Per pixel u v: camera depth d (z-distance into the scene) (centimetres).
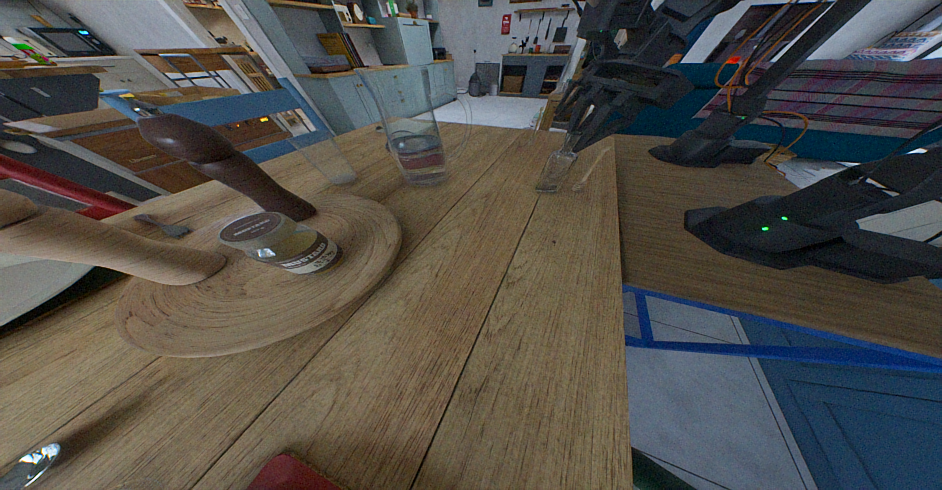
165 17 191.1
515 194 37.8
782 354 39.0
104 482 13.3
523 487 13.0
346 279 20.8
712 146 53.7
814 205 28.4
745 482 54.9
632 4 16.1
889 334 24.6
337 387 16.8
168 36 209.7
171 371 17.8
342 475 13.4
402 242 29.0
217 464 13.8
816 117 162.9
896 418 47.9
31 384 17.2
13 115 110.2
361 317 21.1
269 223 15.4
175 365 18.1
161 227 30.3
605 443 14.3
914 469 43.9
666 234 37.6
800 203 30.0
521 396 16.3
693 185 50.0
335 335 19.9
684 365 74.7
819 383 59.5
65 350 19.1
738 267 32.0
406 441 14.5
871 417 50.7
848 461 50.6
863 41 269.7
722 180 51.6
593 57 855.7
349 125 239.5
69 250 14.0
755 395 68.2
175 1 179.9
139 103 14.8
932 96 138.4
